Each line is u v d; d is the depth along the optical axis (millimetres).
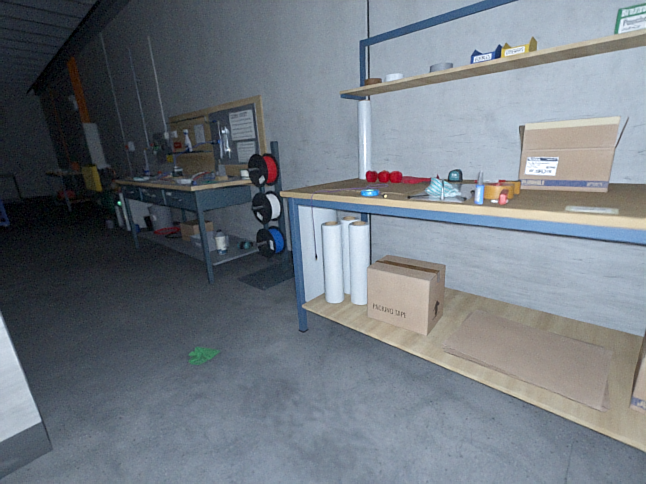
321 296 2006
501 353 1352
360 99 2078
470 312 1698
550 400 1122
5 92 8895
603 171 1177
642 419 1029
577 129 1186
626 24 1121
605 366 1244
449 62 1583
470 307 1778
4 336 1100
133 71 4394
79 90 6189
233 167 3394
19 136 9238
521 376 1217
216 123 3389
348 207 1486
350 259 1817
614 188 1263
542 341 1420
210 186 2610
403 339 1519
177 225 4391
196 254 3059
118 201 4843
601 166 1178
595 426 1017
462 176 1739
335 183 1975
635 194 1119
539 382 1183
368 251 1787
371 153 2070
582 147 1198
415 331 1565
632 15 1107
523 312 1698
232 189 2827
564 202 1049
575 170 1231
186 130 3770
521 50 1327
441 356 1384
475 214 1109
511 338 1450
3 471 1153
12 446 1162
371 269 1633
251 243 3186
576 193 1199
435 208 1165
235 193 2856
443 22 1683
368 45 2000
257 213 2757
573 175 1239
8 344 1111
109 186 5244
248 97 2941
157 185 2937
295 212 1761
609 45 1191
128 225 4872
